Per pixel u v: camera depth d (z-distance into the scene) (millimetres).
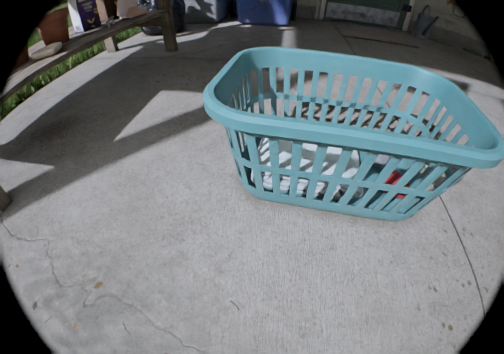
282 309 397
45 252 449
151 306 392
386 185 432
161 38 1698
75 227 500
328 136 343
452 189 615
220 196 580
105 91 1012
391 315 387
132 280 423
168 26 1330
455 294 406
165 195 578
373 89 638
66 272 423
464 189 616
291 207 560
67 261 440
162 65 1246
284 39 1693
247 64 609
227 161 676
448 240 496
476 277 427
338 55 609
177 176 627
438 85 550
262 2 1891
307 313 393
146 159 674
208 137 759
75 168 640
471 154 312
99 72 1195
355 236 506
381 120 871
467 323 360
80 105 919
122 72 1182
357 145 344
